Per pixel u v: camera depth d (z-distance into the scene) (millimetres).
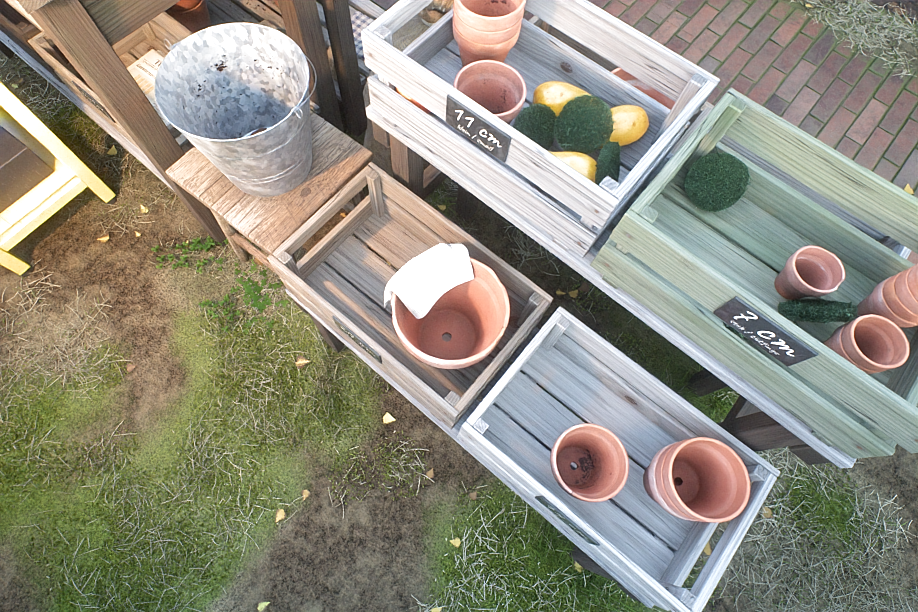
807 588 1209
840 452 735
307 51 1246
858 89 1760
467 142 808
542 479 974
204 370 1345
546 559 1218
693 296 695
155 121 1043
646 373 901
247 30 932
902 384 718
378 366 1033
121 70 923
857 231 773
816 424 717
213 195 1057
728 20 1856
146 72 1400
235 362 1354
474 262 927
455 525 1238
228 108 1041
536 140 833
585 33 834
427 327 1065
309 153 1038
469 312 1053
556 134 888
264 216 1043
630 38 788
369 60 804
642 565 926
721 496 856
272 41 940
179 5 1378
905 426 607
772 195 819
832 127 1698
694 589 804
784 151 753
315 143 1109
